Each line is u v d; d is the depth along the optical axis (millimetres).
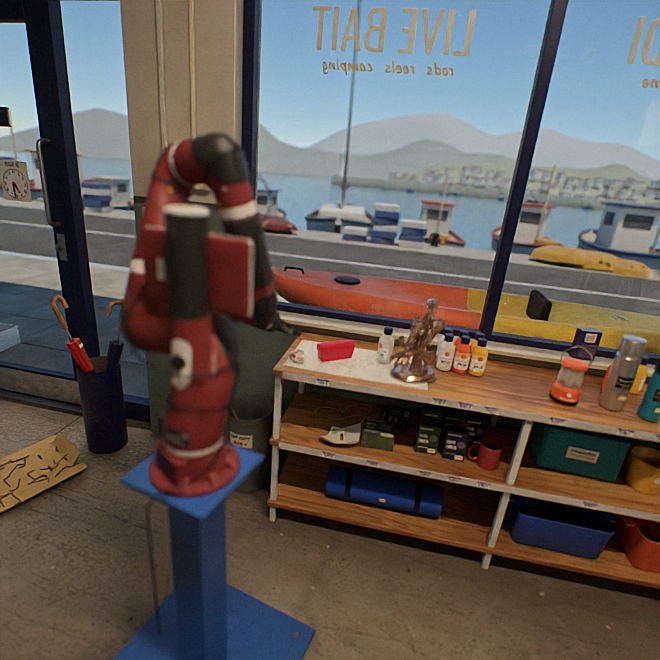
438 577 1645
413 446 1723
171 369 870
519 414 1433
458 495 1927
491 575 1673
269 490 2022
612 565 1619
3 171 2127
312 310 2017
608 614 1549
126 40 1696
